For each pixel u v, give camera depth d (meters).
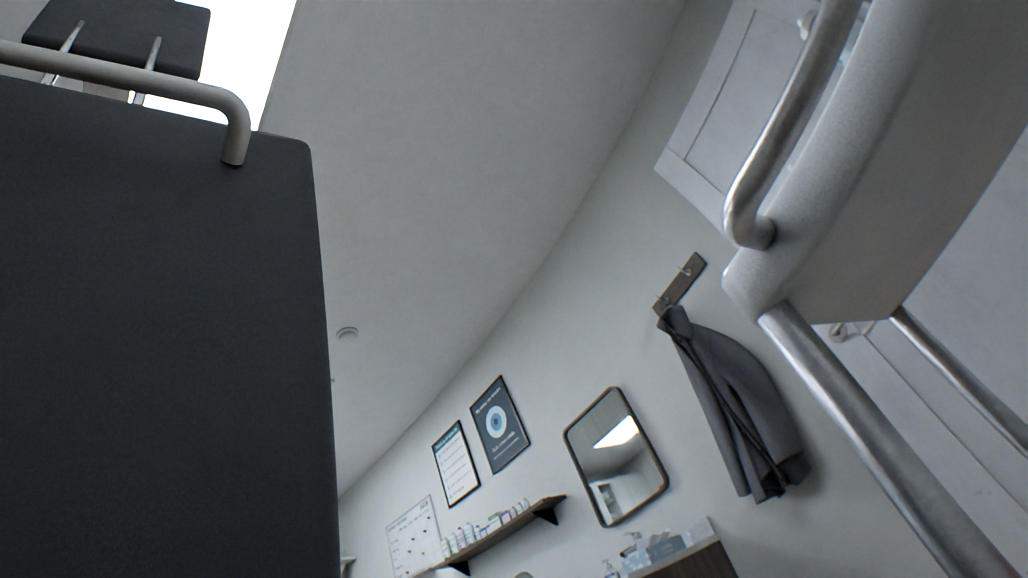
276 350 0.325
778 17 1.128
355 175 2.160
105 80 0.415
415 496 2.910
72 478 0.230
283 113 2.008
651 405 1.512
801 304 0.193
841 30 0.132
